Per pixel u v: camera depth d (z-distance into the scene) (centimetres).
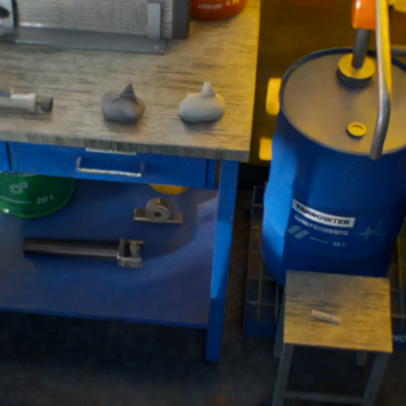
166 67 232.5
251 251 295.9
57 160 227.5
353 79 255.5
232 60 234.9
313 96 253.9
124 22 235.8
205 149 216.8
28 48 234.7
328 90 255.6
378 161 242.9
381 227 264.5
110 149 219.1
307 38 279.0
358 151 242.2
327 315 249.9
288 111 250.1
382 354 246.9
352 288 257.1
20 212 290.6
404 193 258.7
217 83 229.7
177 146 216.9
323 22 274.4
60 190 289.3
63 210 295.0
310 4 270.3
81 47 235.2
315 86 256.4
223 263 250.7
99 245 280.2
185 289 278.5
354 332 248.5
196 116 218.6
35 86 226.6
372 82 258.2
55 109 222.1
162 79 229.8
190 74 231.2
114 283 278.8
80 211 295.0
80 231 290.2
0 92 219.6
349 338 247.3
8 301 273.5
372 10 237.4
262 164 317.7
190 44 238.0
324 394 265.8
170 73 231.2
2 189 284.0
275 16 274.2
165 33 237.2
